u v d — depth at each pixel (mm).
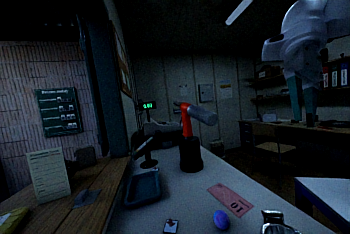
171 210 343
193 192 403
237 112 2746
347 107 1581
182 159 544
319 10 303
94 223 286
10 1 1597
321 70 275
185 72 2395
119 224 320
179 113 2410
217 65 2559
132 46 1978
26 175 1939
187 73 2406
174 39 1927
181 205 356
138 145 850
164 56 2277
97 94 771
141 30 1618
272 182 1645
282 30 361
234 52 2626
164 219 318
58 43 1950
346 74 1403
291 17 334
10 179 1893
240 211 313
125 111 833
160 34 1755
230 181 436
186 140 538
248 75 2766
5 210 370
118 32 1039
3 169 1865
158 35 1772
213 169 528
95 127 2145
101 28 652
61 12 1854
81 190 425
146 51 2165
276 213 237
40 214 335
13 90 1844
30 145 1931
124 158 681
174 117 2389
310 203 497
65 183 402
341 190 433
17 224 294
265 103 2664
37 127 1941
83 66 2051
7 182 1886
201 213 322
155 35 1763
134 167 643
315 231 248
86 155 625
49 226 293
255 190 379
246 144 2592
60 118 1985
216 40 2120
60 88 1964
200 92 2405
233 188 399
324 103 1781
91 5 584
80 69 2043
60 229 281
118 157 709
